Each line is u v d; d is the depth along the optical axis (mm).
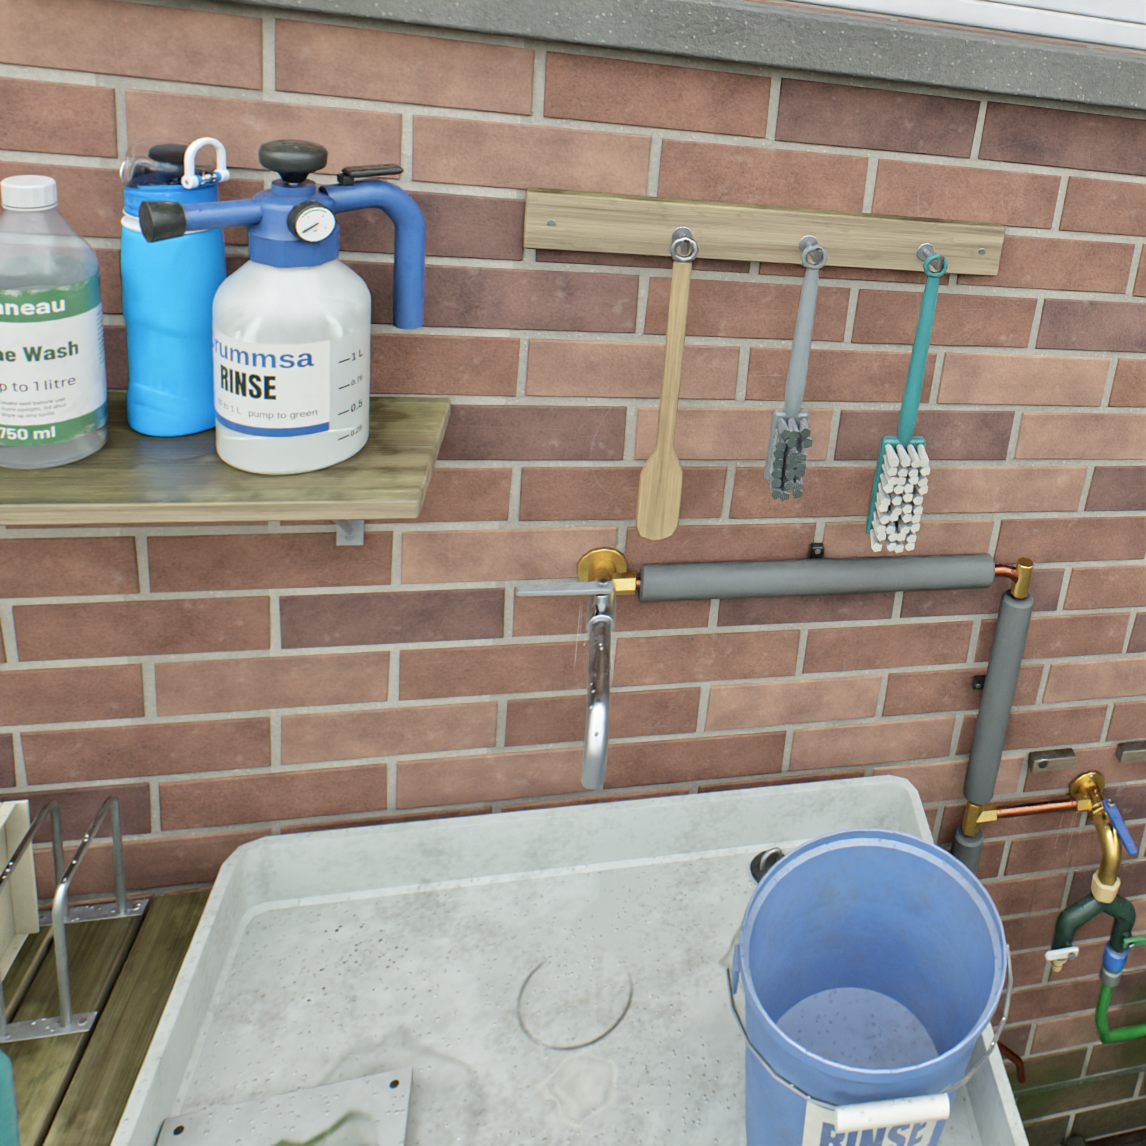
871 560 1293
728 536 1264
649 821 1261
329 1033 1039
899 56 1109
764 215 1136
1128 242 1303
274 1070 1001
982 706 1412
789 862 1053
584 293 1126
